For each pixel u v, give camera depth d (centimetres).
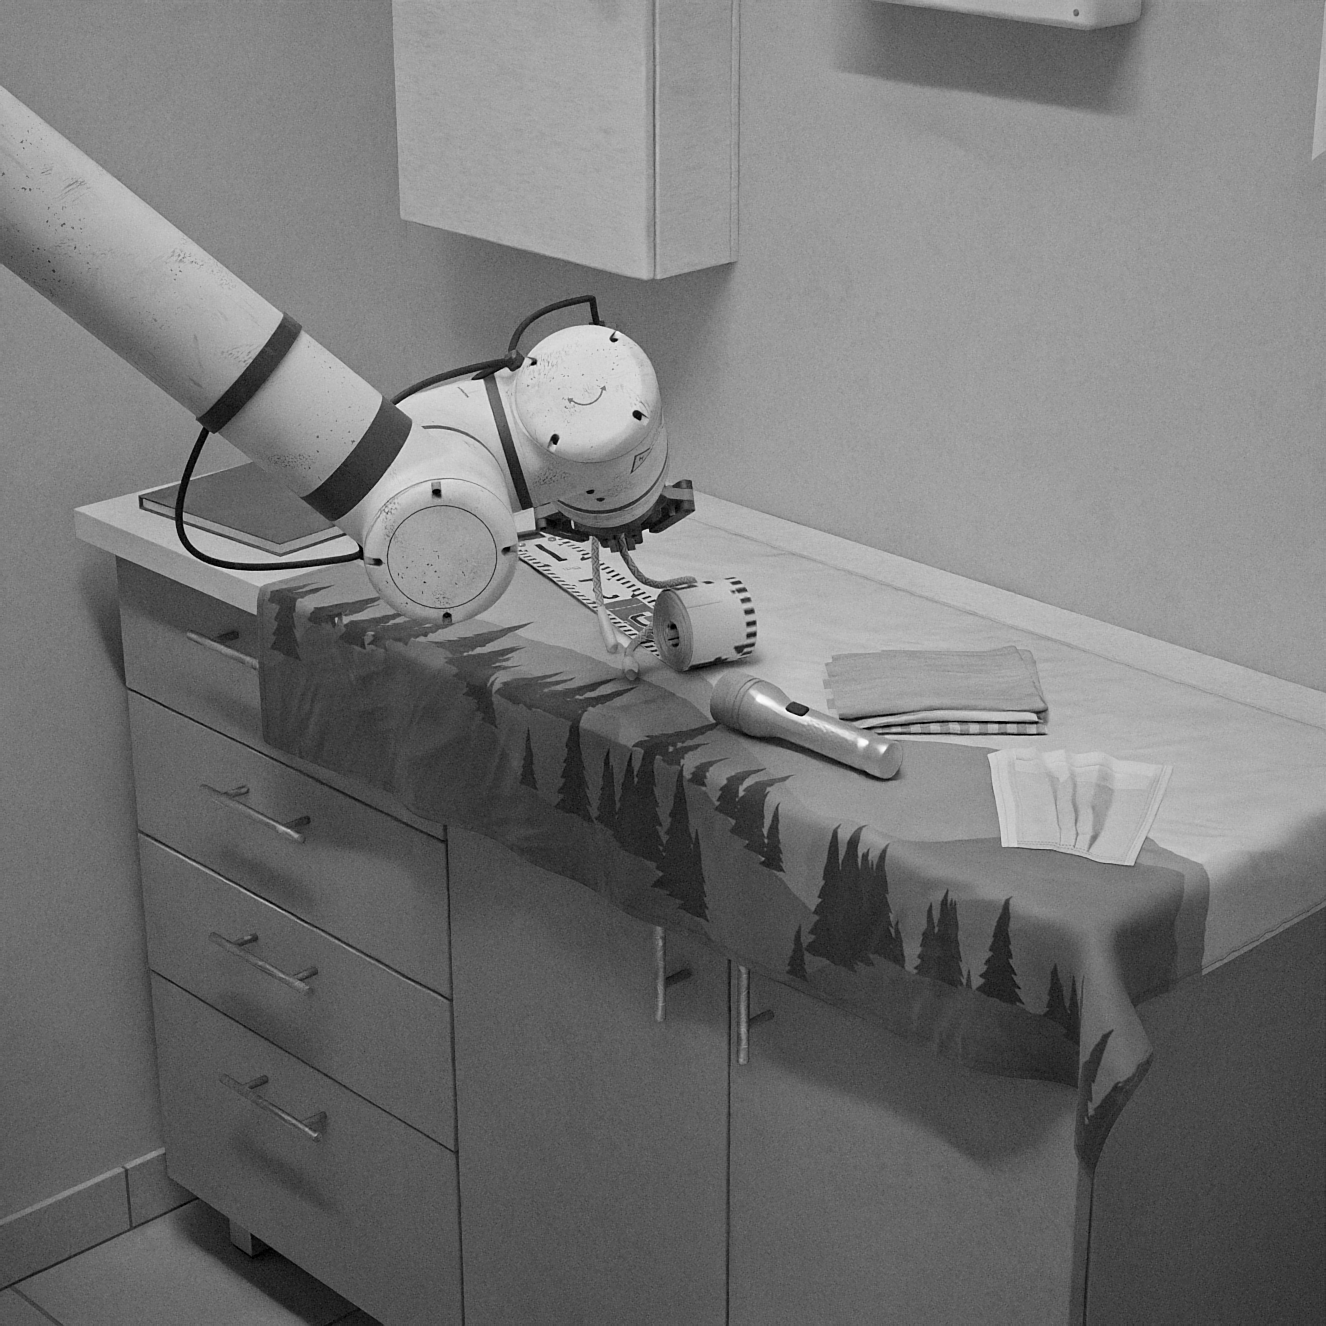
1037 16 215.9
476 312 287.8
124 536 259.9
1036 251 231.1
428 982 247.3
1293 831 197.1
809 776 206.0
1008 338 235.8
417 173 269.5
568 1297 244.2
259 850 262.6
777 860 202.5
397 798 243.0
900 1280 210.4
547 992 234.4
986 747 210.9
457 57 260.5
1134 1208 200.0
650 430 189.2
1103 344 228.5
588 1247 239.9
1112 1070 180.3
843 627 234.8
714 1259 227.0
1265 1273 217.2
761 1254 222.2
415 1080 252.9
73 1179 295.8
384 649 232.4
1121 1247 200.1
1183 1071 199.6
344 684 237.7
